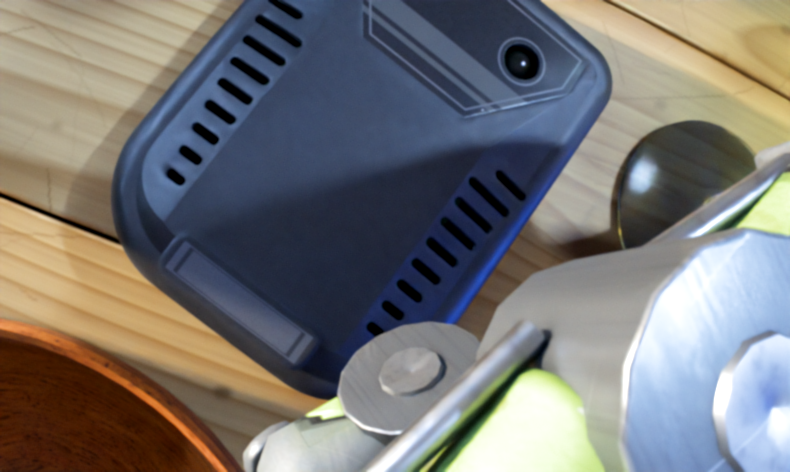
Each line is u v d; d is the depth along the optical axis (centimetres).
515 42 15.1
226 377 16.2
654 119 19.1
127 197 13.2
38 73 15.7
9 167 15.4
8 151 15.4
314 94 13.8
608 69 15.7
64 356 10.7
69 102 15.8
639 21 19.2
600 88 15.5
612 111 18.8
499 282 17.8
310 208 13.6
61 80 15.8
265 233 13.4
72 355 10.5
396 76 14.2
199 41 16.6
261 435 6.7
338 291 13.6
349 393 6.5
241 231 13.3
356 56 14.0
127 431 13.6
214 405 16.0
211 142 16.1
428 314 14.3
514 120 14.7
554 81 15.2
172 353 15.9
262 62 13.7
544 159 15.1
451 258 17.2
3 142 15.4
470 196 14.4
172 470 13.7
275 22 14.0
